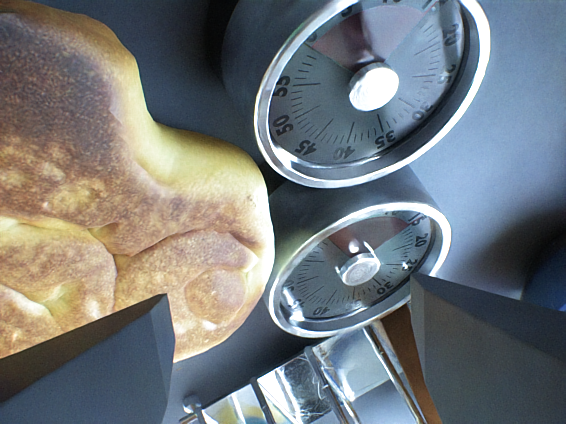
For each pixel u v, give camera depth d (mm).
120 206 197
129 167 191
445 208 339
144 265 214
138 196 198
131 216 201
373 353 380
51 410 89
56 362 94
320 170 230
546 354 81
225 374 365
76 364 96
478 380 103
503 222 367
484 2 259
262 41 193
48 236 194
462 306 107
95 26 173
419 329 132
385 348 381
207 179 209
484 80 288
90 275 206
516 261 400
